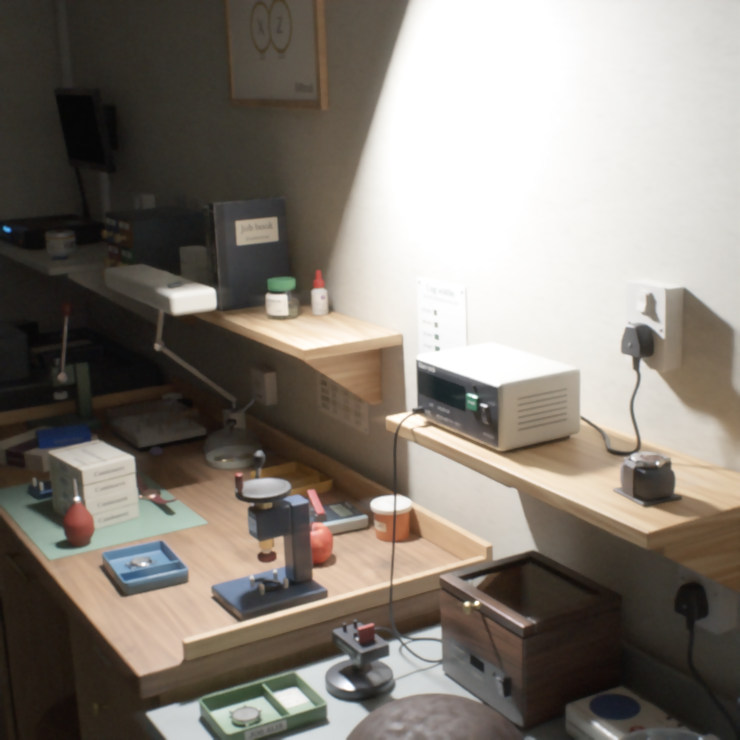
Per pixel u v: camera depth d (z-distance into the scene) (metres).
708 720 1.605
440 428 1.755
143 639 1.824
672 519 1.386
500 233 1.893
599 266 1.705
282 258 2.477
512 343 1.911
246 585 1.952
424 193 2.062
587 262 1.726
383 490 2.275
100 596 1.978
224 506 2.361
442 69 1.960
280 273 2.482
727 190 1.480
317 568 2.058
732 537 1.440
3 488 2.507
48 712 2.502
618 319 1.688
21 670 2.677
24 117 3.651
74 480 2.163
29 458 2.607
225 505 2.367
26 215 3.710
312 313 2.370
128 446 2.756
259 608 1.872
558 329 1.806
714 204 1.502
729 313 1.508
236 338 2.852
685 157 1.531
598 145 1.668
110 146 3.206
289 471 2.532
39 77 3.651
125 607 1.934
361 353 2.252
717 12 1.450
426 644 1.886
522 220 1.840
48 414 3.006
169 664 1.745
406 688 1.756
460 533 2.062
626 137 1.618
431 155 2.026
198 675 1.766
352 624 1.787
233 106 2.626
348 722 1.671
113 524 2.282
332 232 2.365
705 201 1.514
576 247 1.741
